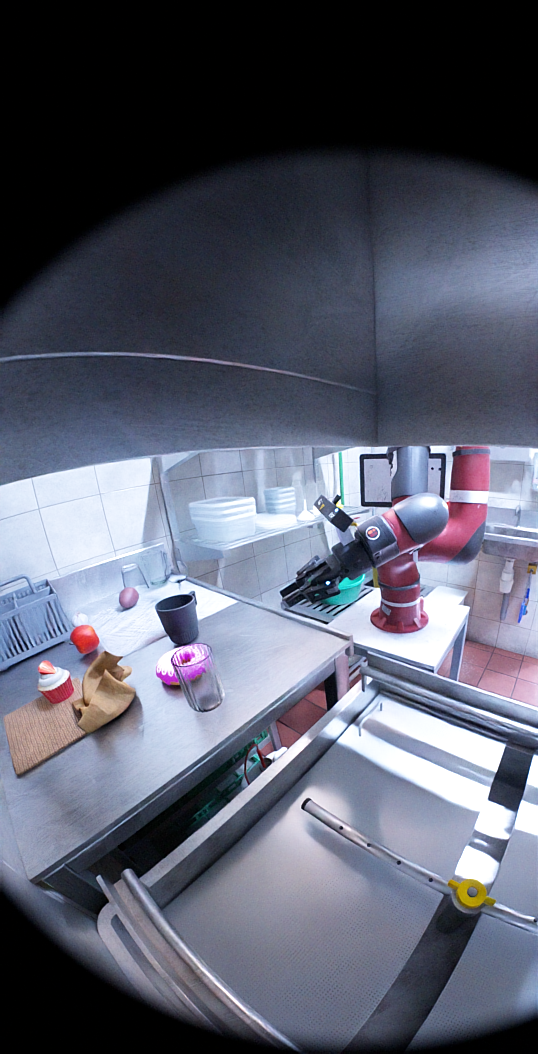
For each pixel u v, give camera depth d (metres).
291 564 1.701
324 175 0.233
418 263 0.331
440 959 0.313
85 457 0.183
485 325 0.330
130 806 0.320
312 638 0.685
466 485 0.769
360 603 1.242
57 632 0.655
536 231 0.234
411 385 0.419
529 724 0.446
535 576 1.765
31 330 0.120
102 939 0.200
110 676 0.456
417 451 0.695
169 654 0.577
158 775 0.368
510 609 1.931
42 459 0.159
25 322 0.114
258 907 0.310
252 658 0.622
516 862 0.343
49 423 0.155
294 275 0.271
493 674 1.827
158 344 0.197
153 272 0.167
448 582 2.119
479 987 0.208
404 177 0.264
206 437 0.259
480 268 0.296
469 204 0.252
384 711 0.636
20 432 0.141
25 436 0.144
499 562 1.865
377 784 0.487
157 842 0.852
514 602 1.899
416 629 1.030
